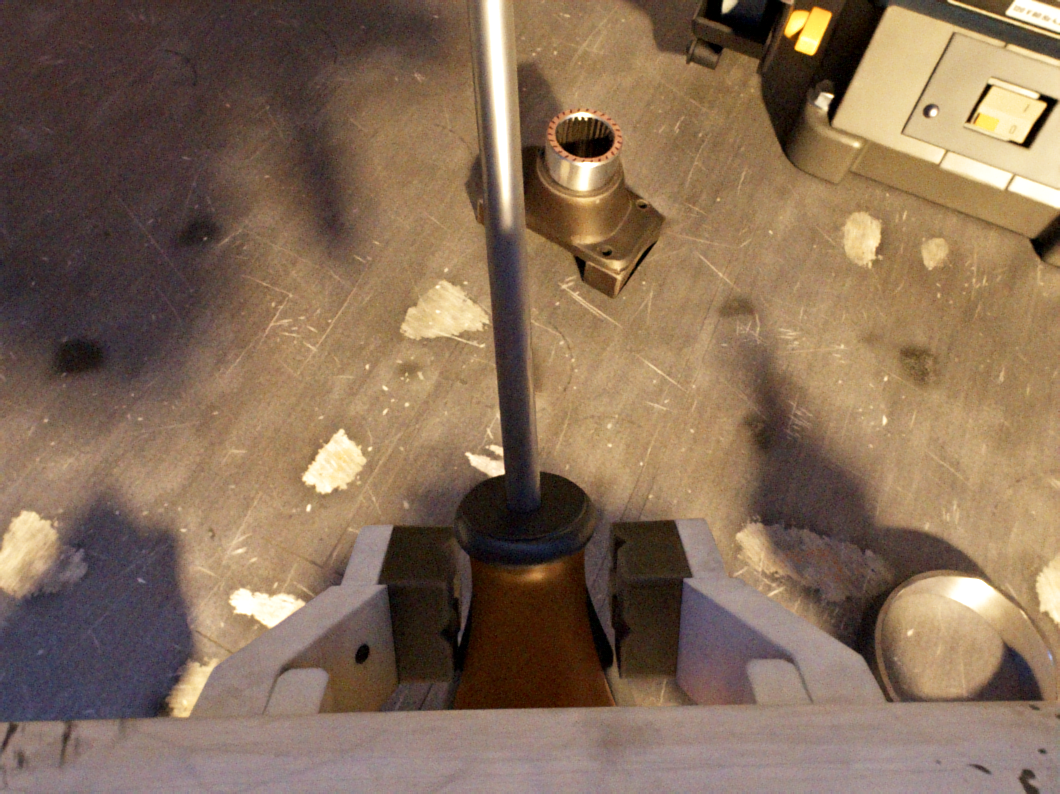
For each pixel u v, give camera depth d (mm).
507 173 86
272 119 494
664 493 401
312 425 403
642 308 451
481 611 109
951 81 448
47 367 407
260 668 91
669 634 111
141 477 385
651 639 112
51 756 71
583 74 533
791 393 433
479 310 442
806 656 91
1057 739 70
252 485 387
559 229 433
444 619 110
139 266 439
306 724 74
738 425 421
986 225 498
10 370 405
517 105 84
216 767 69
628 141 508
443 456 401
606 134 413
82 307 425
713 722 73
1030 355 455
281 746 71
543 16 556
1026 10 405
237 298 434
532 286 452
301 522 380
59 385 403
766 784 67
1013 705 75
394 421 408
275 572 369
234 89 503
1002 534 404
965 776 67
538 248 465
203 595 362
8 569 361
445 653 113
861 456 418
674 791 66
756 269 469
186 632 354
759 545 392
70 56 505
